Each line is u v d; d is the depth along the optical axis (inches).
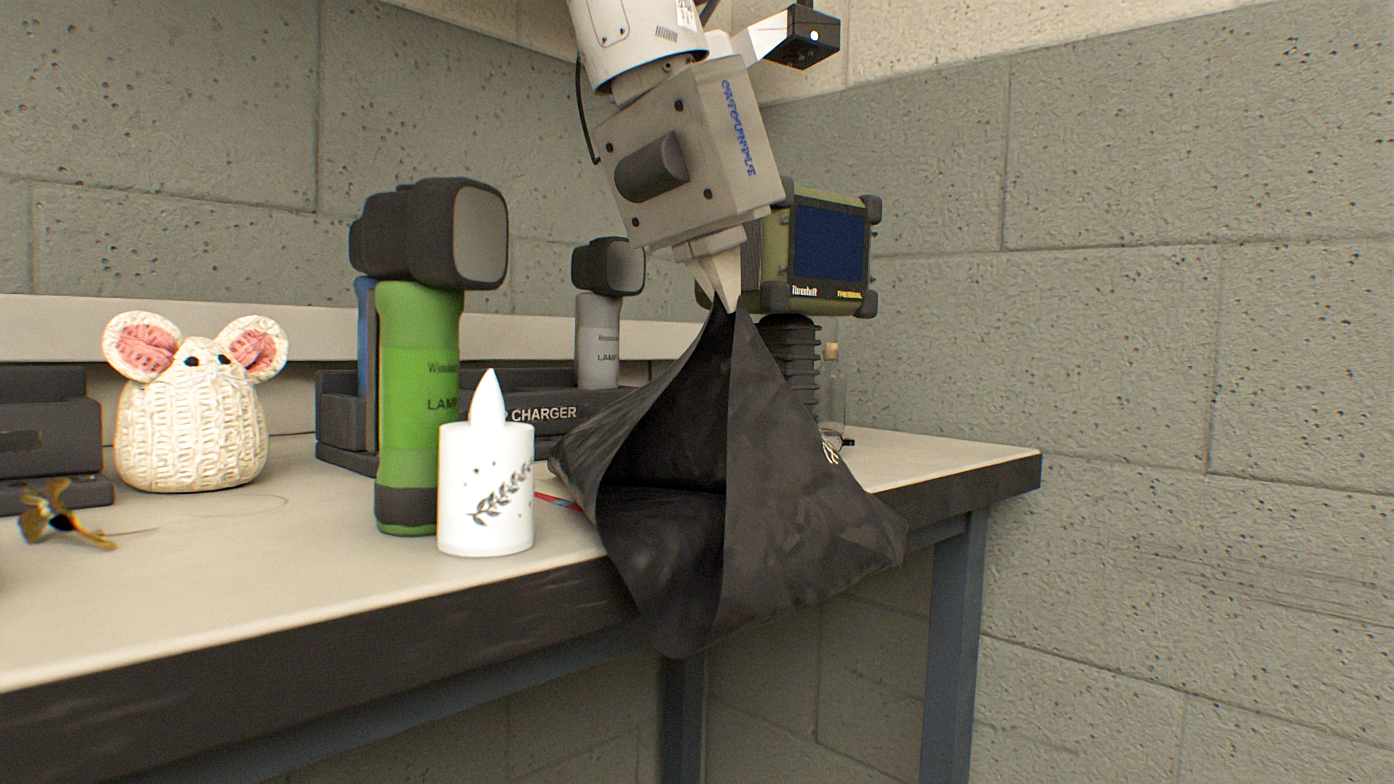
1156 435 30.62
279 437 27.88
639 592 15.02
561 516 17.68
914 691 38.29
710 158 17.00
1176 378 30.07
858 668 40.49
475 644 13.27
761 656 44.99
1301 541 27.40
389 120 31.23
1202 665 29.67
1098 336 32.01
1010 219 34.38
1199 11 29.13
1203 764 29.67
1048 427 33.53
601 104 38.83
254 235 27.94
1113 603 31.87
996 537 35.24
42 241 23.57
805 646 42.81
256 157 27.80
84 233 24.29
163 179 25.78
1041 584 33.90
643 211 20.07
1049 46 33.08
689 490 20.32
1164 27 29.95
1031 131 33.61
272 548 14.32
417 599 12.46
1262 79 27.78
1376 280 25.75
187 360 18.27
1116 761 31.90
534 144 36.21
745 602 15.63
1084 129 32.11
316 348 27.48
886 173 38.57
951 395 36.57
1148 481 30.85
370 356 15.91
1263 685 28.29
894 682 39.05
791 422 18.60
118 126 24.73
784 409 18.72
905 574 38.47
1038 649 34.15
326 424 23.13
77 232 24.15
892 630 39.06
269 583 12.41
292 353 26.90
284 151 28.47
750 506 16.62
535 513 17.88
